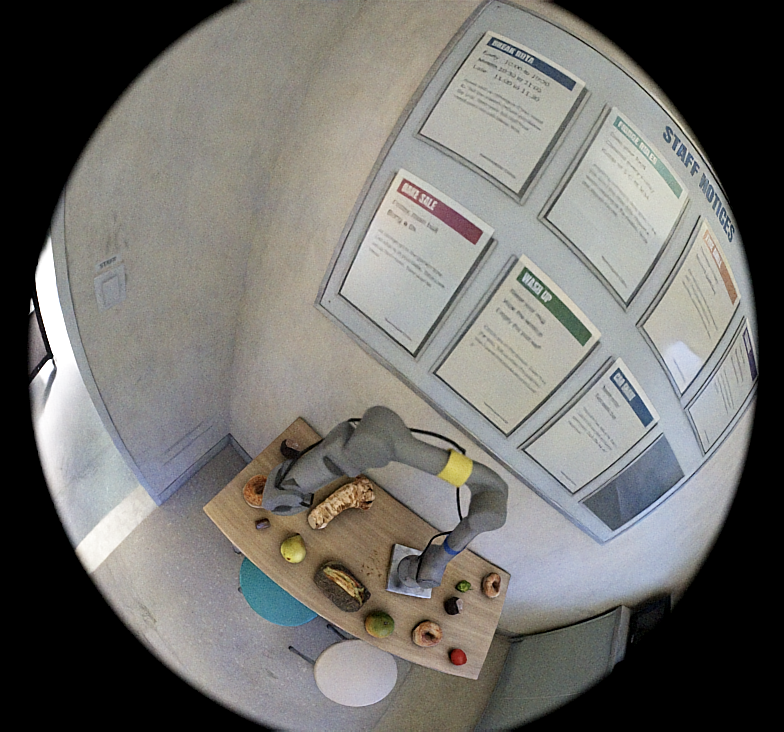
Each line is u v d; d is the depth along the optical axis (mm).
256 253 722
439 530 857
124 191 250
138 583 523
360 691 474
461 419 629
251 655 622
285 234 653
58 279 172
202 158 379
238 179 512
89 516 513
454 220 468
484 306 510
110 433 466
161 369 626
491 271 478
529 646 929
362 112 447
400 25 305
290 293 721
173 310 571
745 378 200
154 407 657
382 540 731
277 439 794
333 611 515
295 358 809
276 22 219
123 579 467
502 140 366
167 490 906
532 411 544
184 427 882
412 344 608
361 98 431
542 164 355
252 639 695
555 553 686
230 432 1302
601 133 268
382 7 281
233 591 835
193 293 613
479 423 612
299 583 534
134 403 554
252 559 517
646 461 437
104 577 373
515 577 820
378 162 473
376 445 377
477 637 572
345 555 650
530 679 660
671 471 400
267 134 481
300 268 674
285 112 467
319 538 652
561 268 416
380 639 497
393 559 685
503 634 1141
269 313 788
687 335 309
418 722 548
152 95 160
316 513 661
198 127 312
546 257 422
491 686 808
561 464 553
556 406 514
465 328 539
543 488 601
